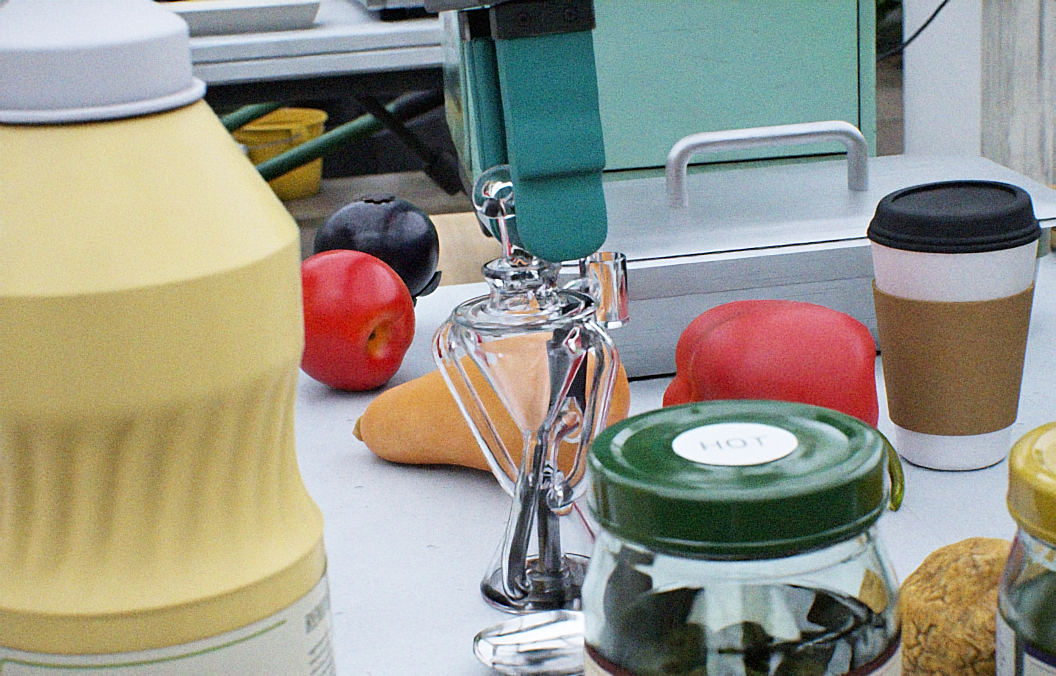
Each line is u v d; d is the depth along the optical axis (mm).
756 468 490
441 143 4978
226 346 441
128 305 428
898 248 818
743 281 964
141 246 430
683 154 1008
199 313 435
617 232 973
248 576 456
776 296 974
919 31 2801
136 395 434
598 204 685
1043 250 991
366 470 885
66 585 446
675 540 480
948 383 828
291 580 466
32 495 446
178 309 432
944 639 612
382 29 2207
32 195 431
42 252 428
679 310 967
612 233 971
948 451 841
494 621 729
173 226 434
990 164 1084
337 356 963
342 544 806
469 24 718
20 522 448
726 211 1002
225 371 442
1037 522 519
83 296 425
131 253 429
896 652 505
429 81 2269
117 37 435
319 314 959
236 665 457
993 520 794
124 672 448
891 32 6950
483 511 831
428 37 2215
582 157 678
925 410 837
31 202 431
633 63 1295
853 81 1313
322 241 1047
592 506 502
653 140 1309
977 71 3344
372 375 973
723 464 494
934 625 616
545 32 669
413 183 4180
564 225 683
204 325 437
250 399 452
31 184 432
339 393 991
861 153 1025
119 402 433
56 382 431
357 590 762
